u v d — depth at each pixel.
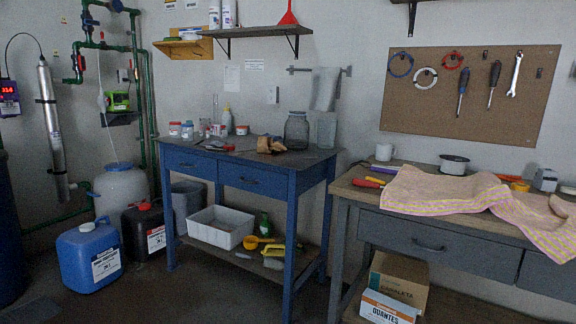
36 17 1.852
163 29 2.290
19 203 1.937
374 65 1.544
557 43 1.168
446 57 1.327
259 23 1.845
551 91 1.206
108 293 1.722
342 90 1.658
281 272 1.633
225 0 1.800
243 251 1.819
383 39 1.496
